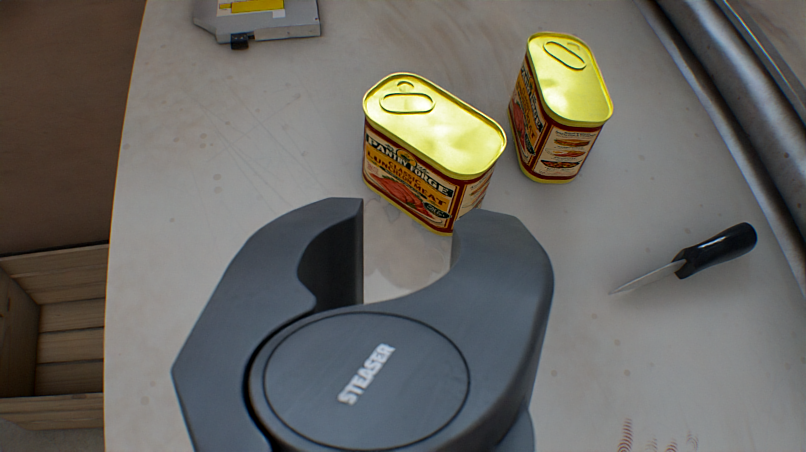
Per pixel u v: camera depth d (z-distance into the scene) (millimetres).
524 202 461
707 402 380
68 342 1159
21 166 943
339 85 512
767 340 412
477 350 107
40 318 1179
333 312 116
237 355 102
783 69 466
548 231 448
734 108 518
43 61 765
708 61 543
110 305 376
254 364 100
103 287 1178
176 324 376
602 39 595
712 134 535
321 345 106
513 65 552
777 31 678
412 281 412
